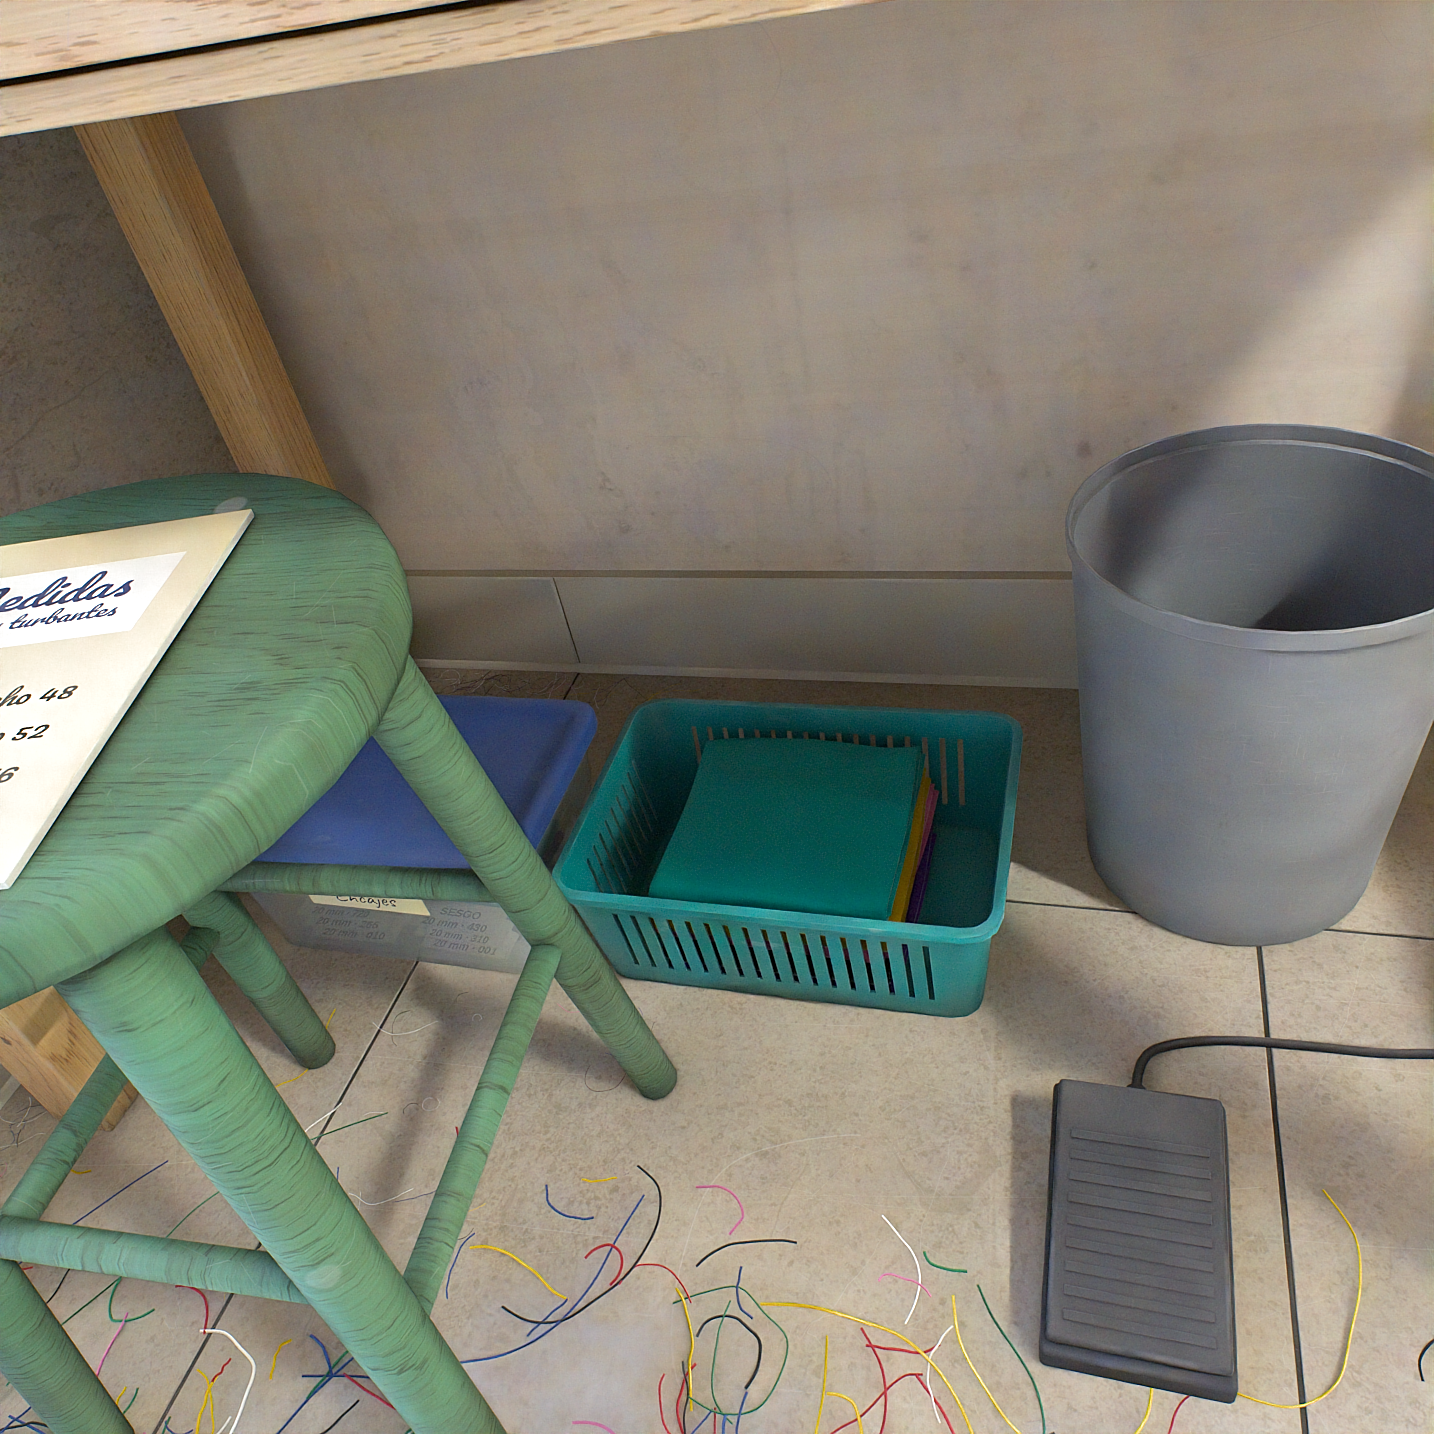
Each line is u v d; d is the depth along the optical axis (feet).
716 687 3.588
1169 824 2.373
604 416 3.163
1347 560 2.502
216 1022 1.262
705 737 3.013
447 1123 2.548
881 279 2.717
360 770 2.894
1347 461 2.398
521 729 2.908
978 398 2.845
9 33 0.996
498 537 3.547
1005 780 2.769
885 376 2.872
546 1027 2.702
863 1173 2.292
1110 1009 2.478
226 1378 2.200
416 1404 1.590
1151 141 2.383
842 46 2.419
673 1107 2.481
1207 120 2.332
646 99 2.592
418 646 3.929
